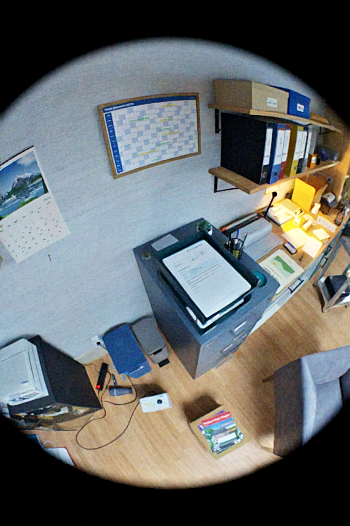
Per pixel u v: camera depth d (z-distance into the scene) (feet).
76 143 1.917
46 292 3.029
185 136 2.583
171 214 3.507
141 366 4.229
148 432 3.816
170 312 2.969
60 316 3.565
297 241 3.986
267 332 5.422
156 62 1.565
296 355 4.732
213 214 4.111
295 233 4.171
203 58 1.697
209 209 3.946
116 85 1.625
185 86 2.002
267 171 2.630
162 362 5.082
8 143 1.376
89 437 3.605
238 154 2.787
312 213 4.714
